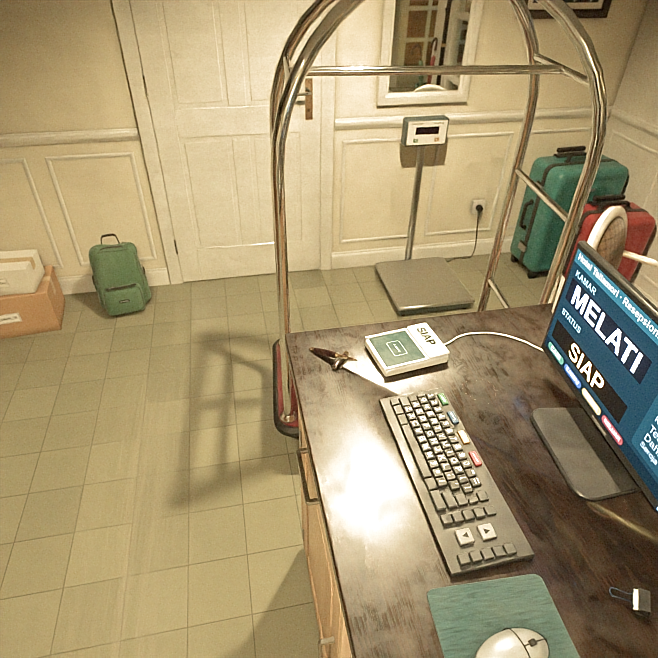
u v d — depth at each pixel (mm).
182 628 1589
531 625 718
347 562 789
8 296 2562
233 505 1927
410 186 3033
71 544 1799
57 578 1705
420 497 867
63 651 1535
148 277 3041
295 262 3181
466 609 734
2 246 2770
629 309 819
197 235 2948
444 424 982
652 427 787
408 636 708
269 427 2228
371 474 916
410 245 3166
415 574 775
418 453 928
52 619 1605
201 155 2675
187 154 2658
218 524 1866
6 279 2519
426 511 847
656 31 2632
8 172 2550
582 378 957
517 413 1035
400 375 1118
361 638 705
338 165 2866
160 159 2644
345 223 3097
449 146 2928
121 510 1905
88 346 2637
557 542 819
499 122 2899
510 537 807
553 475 919
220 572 1728
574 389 986
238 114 2586
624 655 692
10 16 2176
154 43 2329
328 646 1292
